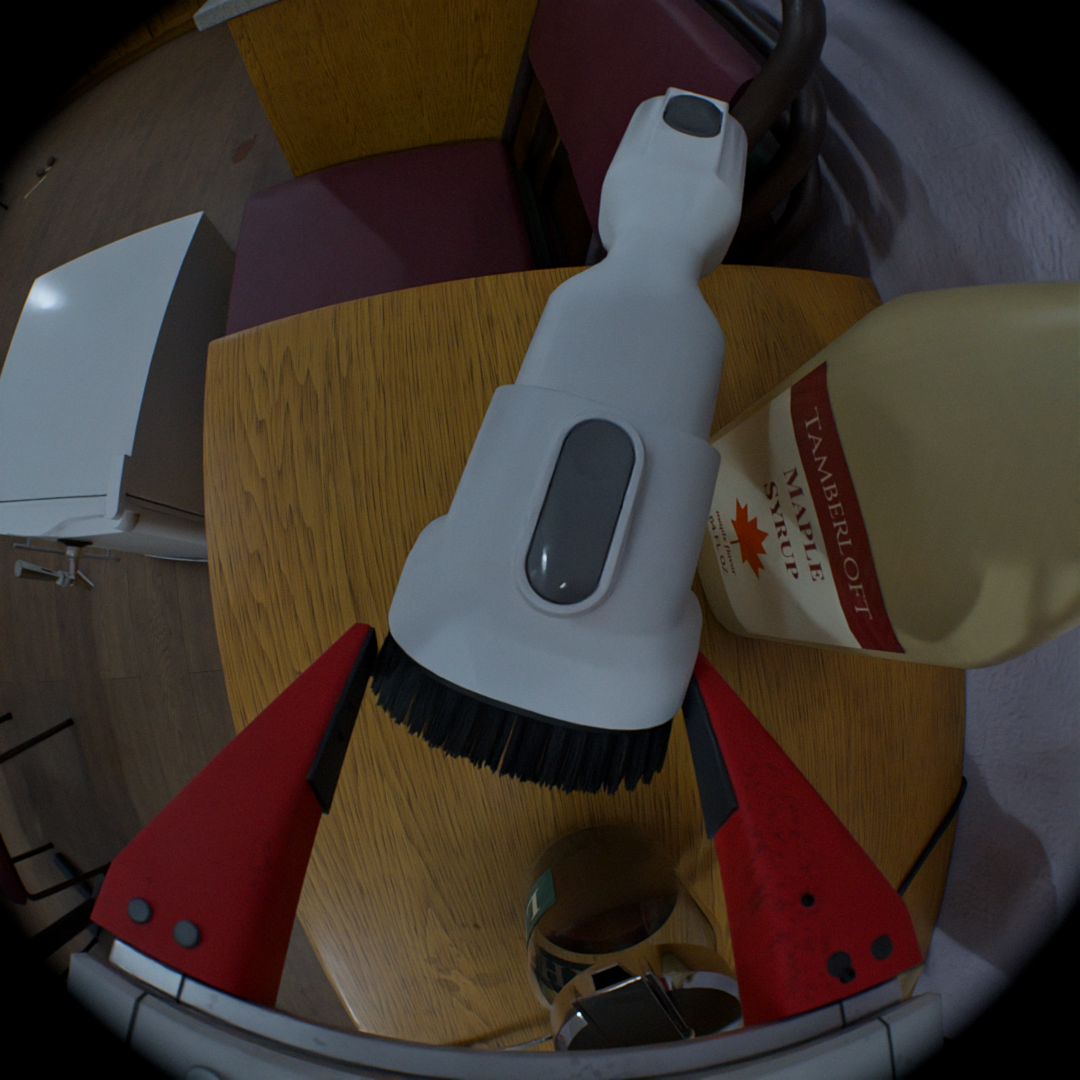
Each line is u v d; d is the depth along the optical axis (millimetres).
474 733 92
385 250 491
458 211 503
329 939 193
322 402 225
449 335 233
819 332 249
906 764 224
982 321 62
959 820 223
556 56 305
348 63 388
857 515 106
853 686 227
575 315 111
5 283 1032
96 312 483
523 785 211
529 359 112
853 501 106
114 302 486
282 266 483
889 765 223
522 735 92
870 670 228
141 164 1126
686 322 110
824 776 220
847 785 220
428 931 198
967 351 66
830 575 123
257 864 52
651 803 214
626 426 100
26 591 940
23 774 858
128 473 464
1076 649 143
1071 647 147
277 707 80
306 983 881
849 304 254
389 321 232
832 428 108
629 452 99
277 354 226
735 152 111
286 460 221
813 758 221
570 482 97
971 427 69
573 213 817
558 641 94
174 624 981
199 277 552
